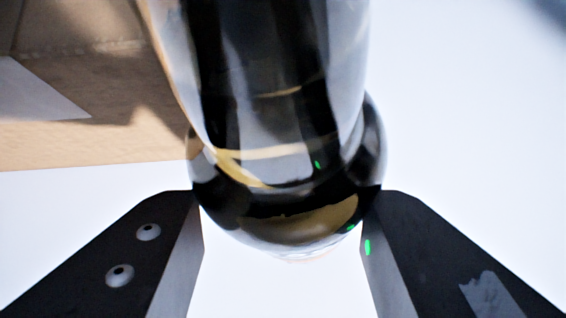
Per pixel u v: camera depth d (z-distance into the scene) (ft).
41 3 0.403
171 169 0.747
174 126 0.578
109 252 0.275
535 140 0.716
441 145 0.726
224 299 0.656
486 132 0.729
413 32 0.819
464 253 0.277
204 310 0.652
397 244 0.285
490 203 0.681
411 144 0.731
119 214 0.722
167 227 0.303
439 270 0.260
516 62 0.777
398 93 0.771
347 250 0.670
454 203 0.686
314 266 0.665
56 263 0.697
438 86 0.770
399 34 0.820
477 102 0.752
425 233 0.298
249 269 0.670
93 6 0.397
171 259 0.273
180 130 0.594
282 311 0.643
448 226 0.307
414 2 0.847
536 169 0.697
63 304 0.230
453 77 0.775
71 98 0.475
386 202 0.340
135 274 0.254
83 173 0.757
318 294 0.648
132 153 0.688
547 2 0.823
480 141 0.723
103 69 0.415
